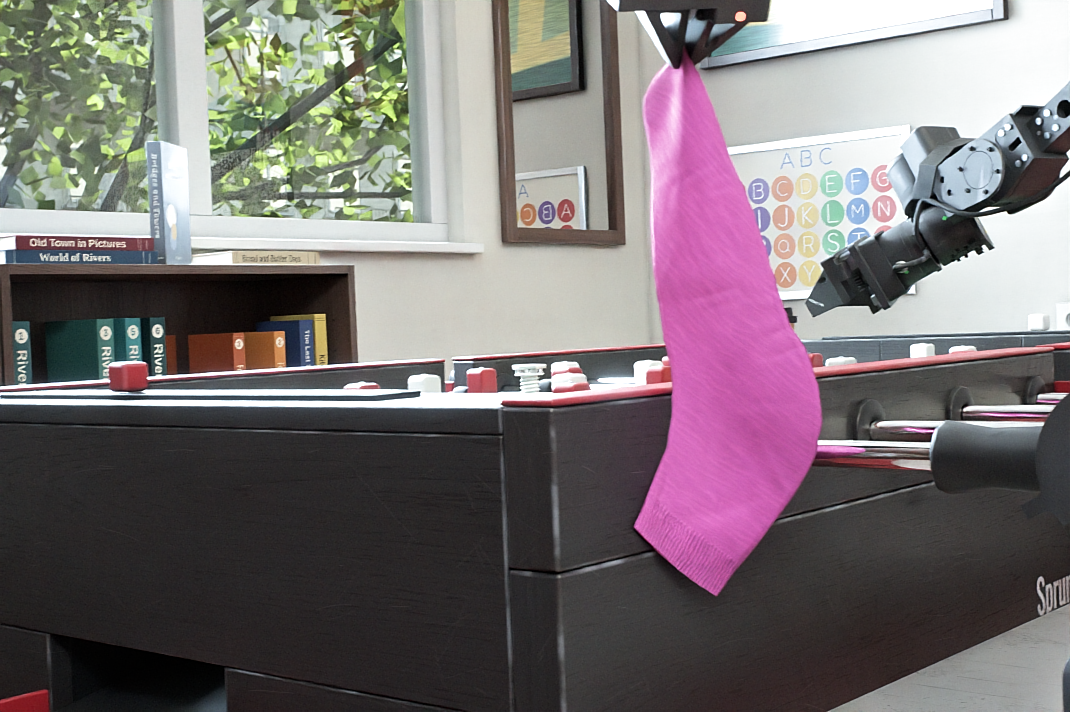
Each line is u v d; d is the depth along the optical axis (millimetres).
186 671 1098
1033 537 1226
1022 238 3696
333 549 862
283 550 890
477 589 790
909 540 1054
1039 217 3667
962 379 1126
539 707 765
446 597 805
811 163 4060
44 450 1053
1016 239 3706
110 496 1004
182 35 3220
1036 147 1299
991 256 3750
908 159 1419
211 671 1089
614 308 4304
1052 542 1257
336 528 859
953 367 1115
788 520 928
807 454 819
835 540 972
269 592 900
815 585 951
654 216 840
